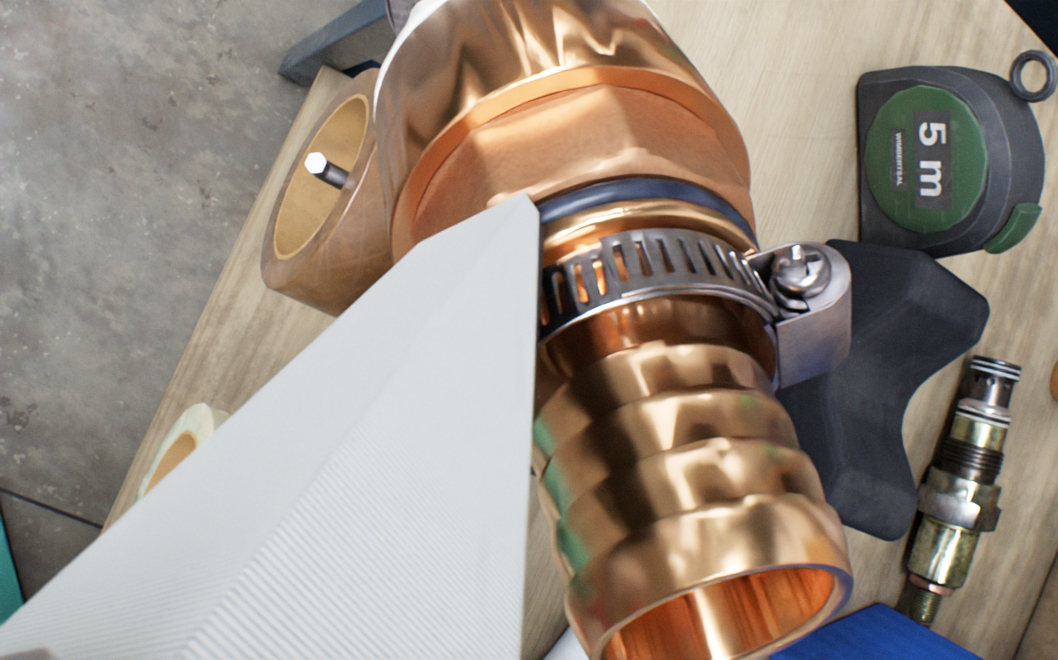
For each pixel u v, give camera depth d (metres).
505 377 0.054
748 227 0.086
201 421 0.342
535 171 0.085
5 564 1.021
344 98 0.370
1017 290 0.353
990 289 0.346
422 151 0.095
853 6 0.309
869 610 0.326
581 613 0.063
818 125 0.305
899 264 0.269
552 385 0.077
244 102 1.107
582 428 0.070
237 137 1.107
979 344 0.345
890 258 0.274
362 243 0.310
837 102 0.308
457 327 0.051
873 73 0.302
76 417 1.057
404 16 0.138
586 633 0.063
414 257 0.076
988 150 0.253
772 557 0.056
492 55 0.096
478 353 0.051
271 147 1.122
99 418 1.066
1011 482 0.362
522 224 0.073
